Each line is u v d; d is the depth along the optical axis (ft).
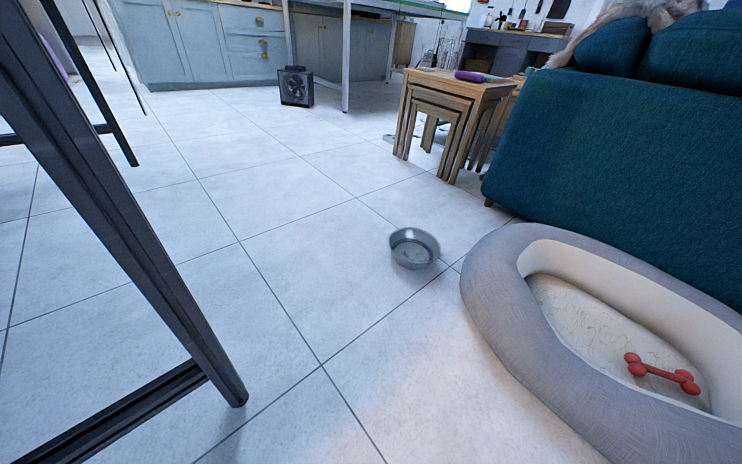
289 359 2.200
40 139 0.611
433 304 2.778
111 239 0.811
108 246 0.816
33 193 3.646
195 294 2.610
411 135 5.366
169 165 4.612
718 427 1.558
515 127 3.543
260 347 2.257
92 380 1.952
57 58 7.729
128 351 2.134
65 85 0.609
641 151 2.718
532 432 1.946
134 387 1.941
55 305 2.387
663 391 2.054
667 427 1.631
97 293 2.521
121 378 1.979
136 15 7.038
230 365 1.557
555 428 1.980
